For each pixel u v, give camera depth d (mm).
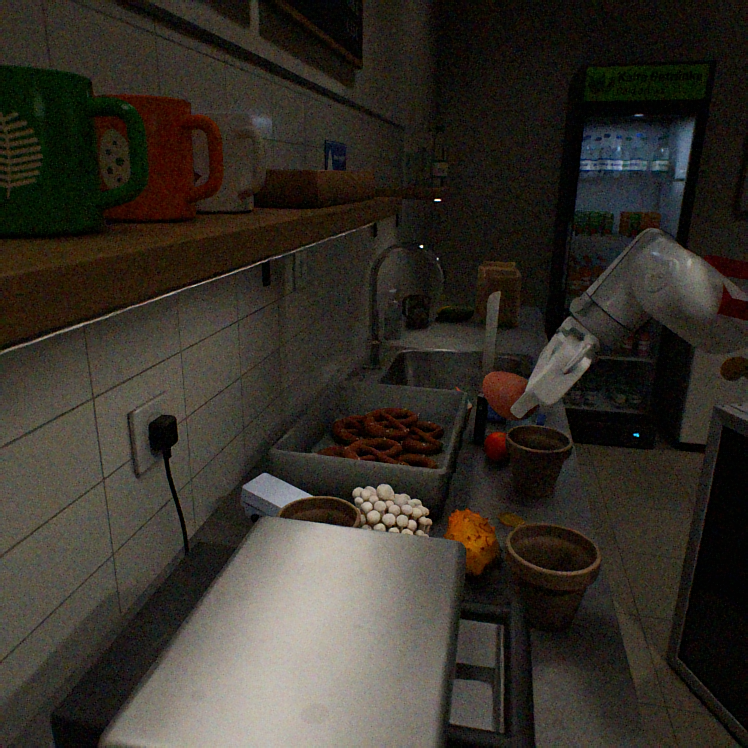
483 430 1277
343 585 563
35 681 634
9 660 596
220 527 978
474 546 824
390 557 605
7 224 378
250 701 438
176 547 908
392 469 989
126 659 509
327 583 566
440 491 982
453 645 498
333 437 1289
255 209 726
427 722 423
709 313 636
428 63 3224
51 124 371
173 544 898
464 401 1275
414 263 3270
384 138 2189
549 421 1415
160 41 769
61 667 672
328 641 495
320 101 1428
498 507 1045
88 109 391
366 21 1844
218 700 439
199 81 872
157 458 817
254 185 619
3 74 353
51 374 623
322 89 1423
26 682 621
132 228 458
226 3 956
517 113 3670
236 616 522
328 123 1503
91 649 723
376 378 1698
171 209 514
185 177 519
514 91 3640
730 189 3541
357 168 1828
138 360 774
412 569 587
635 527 2692
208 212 633
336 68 1571
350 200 911
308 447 1208
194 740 408
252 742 407
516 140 3714
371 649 487
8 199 373
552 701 659
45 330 272
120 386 741
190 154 523
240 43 1015
